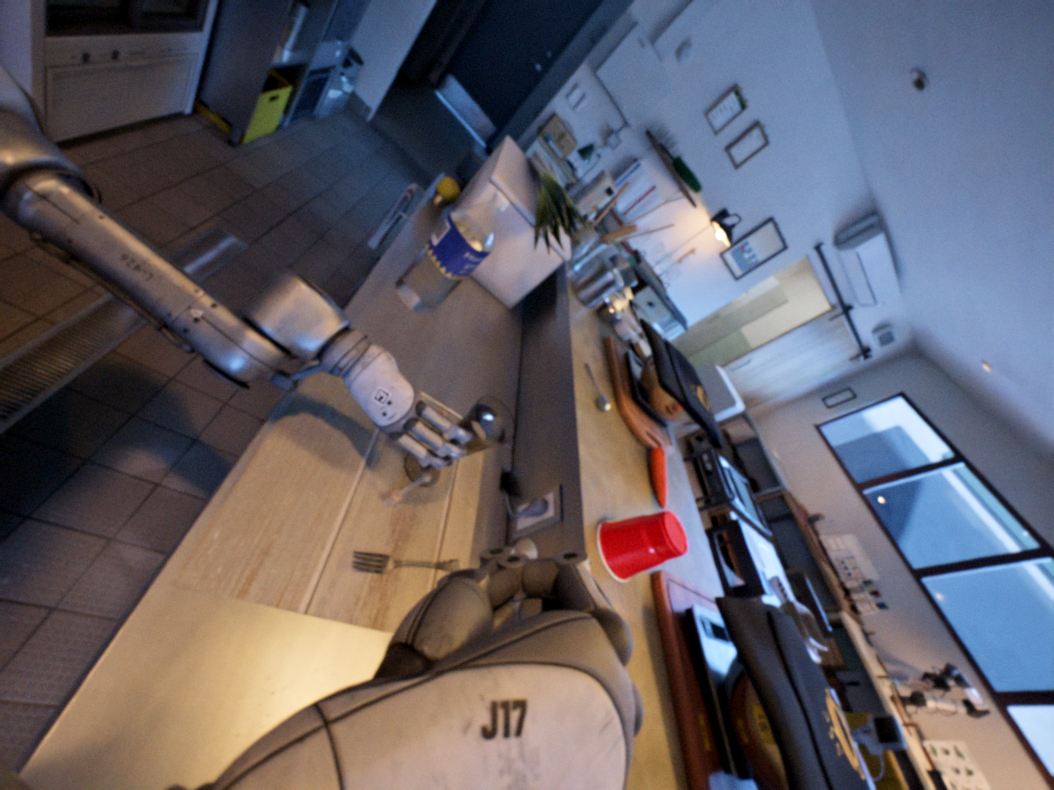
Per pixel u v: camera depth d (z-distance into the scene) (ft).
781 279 17.259
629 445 2.741
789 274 17.065
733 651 2.051
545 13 12.473
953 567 10.028
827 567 10.683
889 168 8.191
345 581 1.543
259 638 1.272
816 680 1.792
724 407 12.109
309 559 1.487
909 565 10.630
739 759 1.598
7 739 2.207
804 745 1.350
